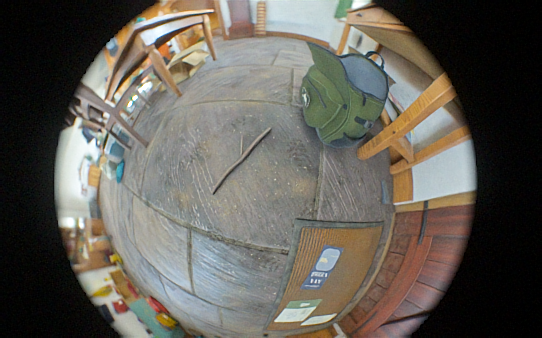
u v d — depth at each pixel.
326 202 0.408
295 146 0.443
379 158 0.433
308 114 0.362
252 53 0.614
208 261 0.381
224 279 0.367
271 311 0.323
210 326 0.259
